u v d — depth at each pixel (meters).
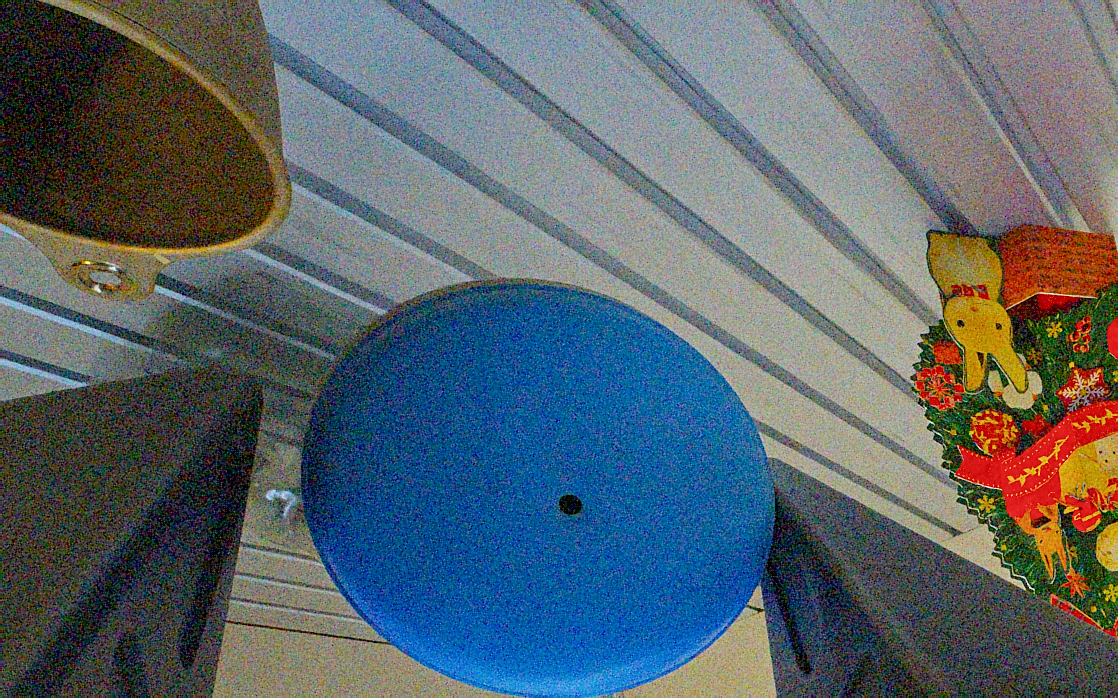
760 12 0.266
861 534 0.091
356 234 0.315
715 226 0.337
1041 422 0.359
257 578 0.542
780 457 0.508
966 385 0.338
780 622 0.094
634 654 0.083
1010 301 0.360
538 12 0.254
